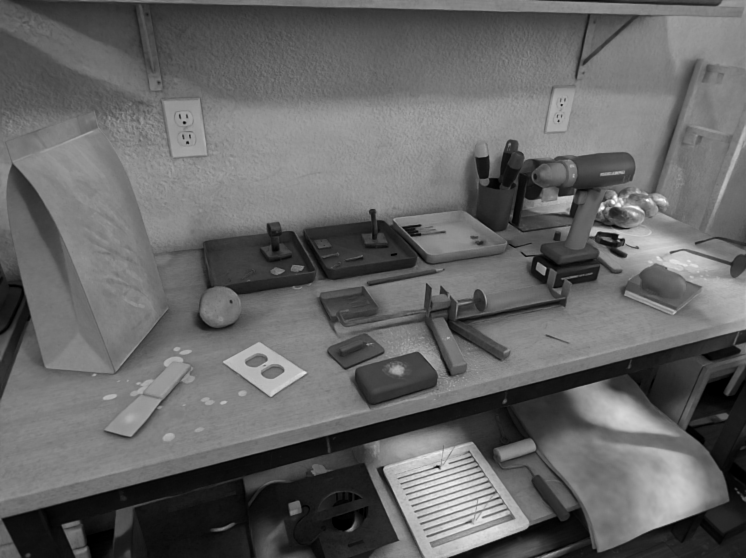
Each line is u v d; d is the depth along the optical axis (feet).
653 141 4.774
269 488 3.940
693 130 4.630
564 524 4.802
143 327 2.709
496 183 4.188
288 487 3.603
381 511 3.458
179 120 3.243
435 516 3.745
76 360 2.477
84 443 2.098
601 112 4.405
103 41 2.926
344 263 3.540
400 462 4.140
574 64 4.087
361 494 3.571
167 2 2.363
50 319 2.387
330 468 4.122
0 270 3.094
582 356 2.711
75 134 2.326
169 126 3.241
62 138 2.243
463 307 3.022
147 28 2.954
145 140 3.246
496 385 2.554
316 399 2.365
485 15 3.642
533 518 3.780
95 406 2.284
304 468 4.115
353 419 2.308
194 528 3.527
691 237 4.139
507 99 4.023
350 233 3.970
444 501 3.885
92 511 2.154
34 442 2.095
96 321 2.328
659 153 4.873
